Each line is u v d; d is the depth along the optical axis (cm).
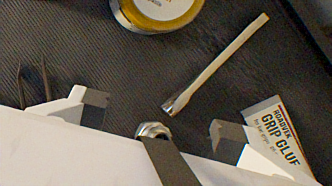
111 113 44.0
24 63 43.0
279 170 12.5
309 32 44.1
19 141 10.4
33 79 43.1
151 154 10.1
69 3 43.1
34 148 10.2
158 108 44.4
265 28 44.9
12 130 10.8
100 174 9.6
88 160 10.1
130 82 44.0
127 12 38.7
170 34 44.1
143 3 38.7
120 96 44.0
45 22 43.0
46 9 42.9
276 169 12.6
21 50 42.9
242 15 44.7
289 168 12.5
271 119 45.0
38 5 42.8
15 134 10.7
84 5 43.2
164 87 44.3
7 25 42.7
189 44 44.3
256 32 44.9
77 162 9.9
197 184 8.8
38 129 11.0
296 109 45.6
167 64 44.2
